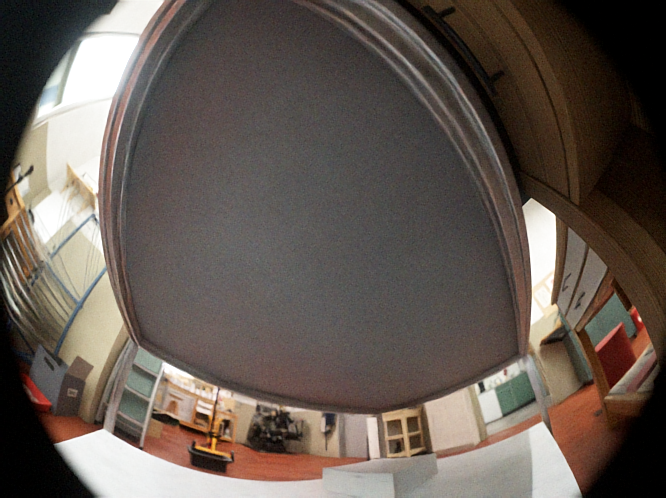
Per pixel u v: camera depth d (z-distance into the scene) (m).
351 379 0.661
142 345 0.544
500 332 0.521
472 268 0.308
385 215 0.243
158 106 0.123
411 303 0.361
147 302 0.369
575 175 0.122
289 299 0.342
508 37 0.059
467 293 0.354
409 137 0.181
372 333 0.427
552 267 1.877
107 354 0.593
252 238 0.259
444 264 0.299
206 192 0.210
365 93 0.152
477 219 0.245
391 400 1.067
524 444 0.321
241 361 0.560
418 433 2.083
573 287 0.371
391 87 0.146
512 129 0.206
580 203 0.141
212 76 0.121
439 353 0.553
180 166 0.182
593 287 0.238
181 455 0.767
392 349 0.493
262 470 1.213
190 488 0.177
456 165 0.198
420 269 0.304
